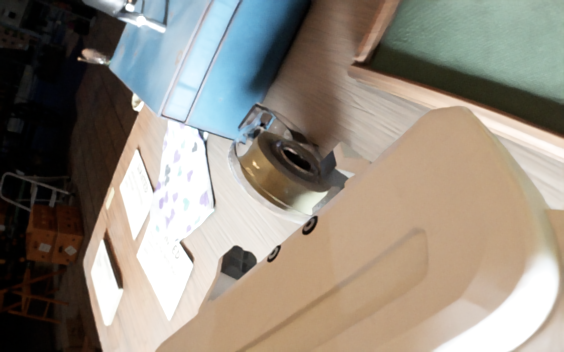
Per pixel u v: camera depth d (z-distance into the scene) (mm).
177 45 285
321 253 114
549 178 150
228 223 330
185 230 376
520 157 162
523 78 162
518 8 168
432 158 95
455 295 66
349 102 255
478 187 76
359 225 106
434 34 207
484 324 59
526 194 68
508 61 169
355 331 83
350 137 248
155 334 389
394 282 86
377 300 87
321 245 117
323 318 99
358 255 99
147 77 322
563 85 146
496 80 173
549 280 57
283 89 314
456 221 77
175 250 388
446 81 195
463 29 192
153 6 375
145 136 537
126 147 595
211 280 330
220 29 276
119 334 468
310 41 302
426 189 91
